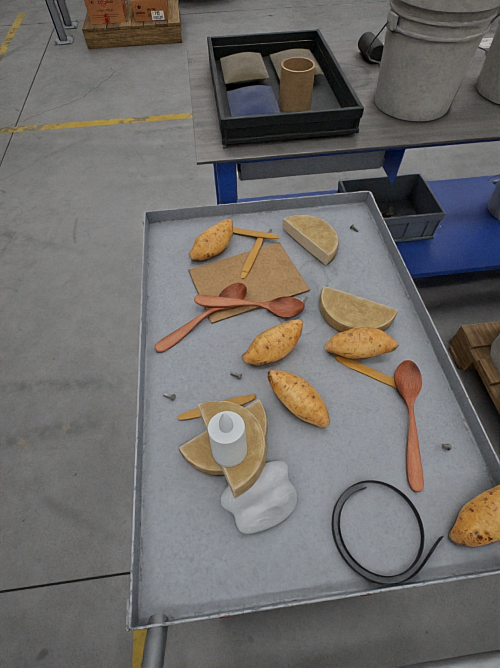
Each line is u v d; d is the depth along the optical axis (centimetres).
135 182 221.5
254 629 107.9
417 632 107.0
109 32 315.4
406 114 103.6
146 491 53.7
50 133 251.6
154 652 40.5
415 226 153.6
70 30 345.9
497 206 164.3
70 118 261.7
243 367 64.3
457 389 59.9
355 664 103.5
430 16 85.1
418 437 57.4
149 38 322.2
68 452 136.1
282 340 61.6
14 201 213.5
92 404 146.0
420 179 162.3
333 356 65.3
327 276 75.2
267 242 80.7
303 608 110.4
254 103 99.8
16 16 366.5
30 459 134.9
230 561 48.9
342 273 75.6
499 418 140.7
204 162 96.1
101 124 256.8
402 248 158.1
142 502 52.9
